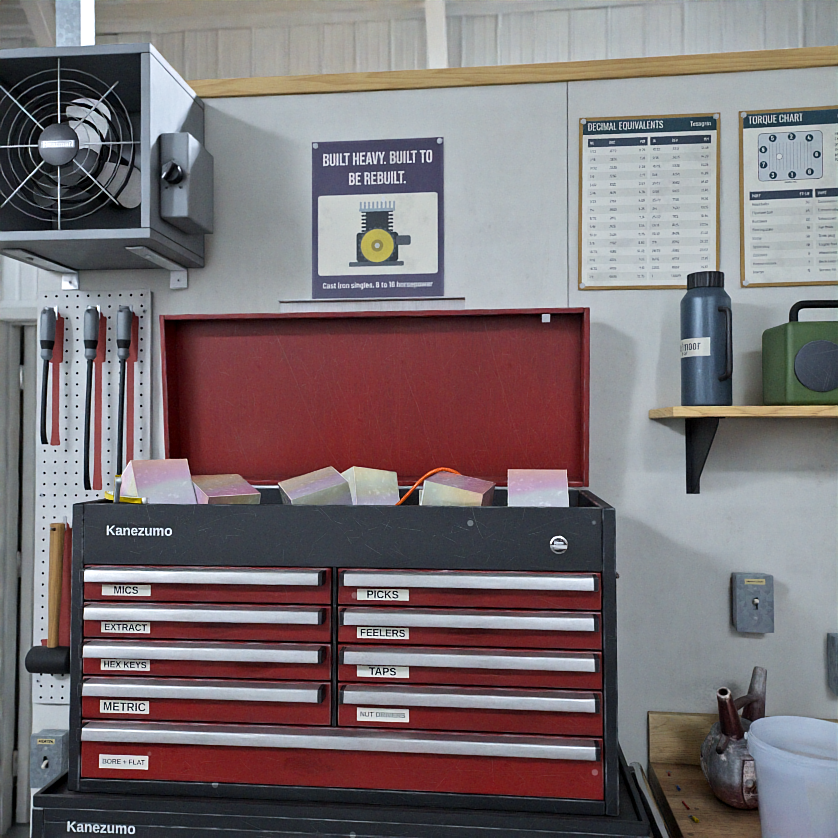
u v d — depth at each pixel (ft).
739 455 5.463
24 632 10.610
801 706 5.383
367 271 5.760
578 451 5.485
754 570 5.435
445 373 5.537
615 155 5.583
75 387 5.911
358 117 5.802
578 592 4.092
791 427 5.432
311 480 4.528
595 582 3.988
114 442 5.870
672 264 5.523
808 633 5.389
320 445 5.673
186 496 4.626
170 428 5.605
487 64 16.409
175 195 5.110
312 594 4.238
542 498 4.377
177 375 5.730
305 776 4.219
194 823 4.158
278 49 16.891
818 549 5.395
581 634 4.086
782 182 5.460
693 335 5.020
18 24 17.400
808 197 5.440
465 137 5.715
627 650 5.510
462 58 16.409
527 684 4.108
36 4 15.427
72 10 6.186
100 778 4.348
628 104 5.599
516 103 5.683
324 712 4.216
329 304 5.510
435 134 5.739
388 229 5.751
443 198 5.714
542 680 4.101
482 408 5.530
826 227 5.423
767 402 5.115
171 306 5.917
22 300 10.227
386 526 4.205
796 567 5.407
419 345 5.540
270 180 5.860
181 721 4.316
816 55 5.443
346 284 5.774
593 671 3.983
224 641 4.292
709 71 5.518
